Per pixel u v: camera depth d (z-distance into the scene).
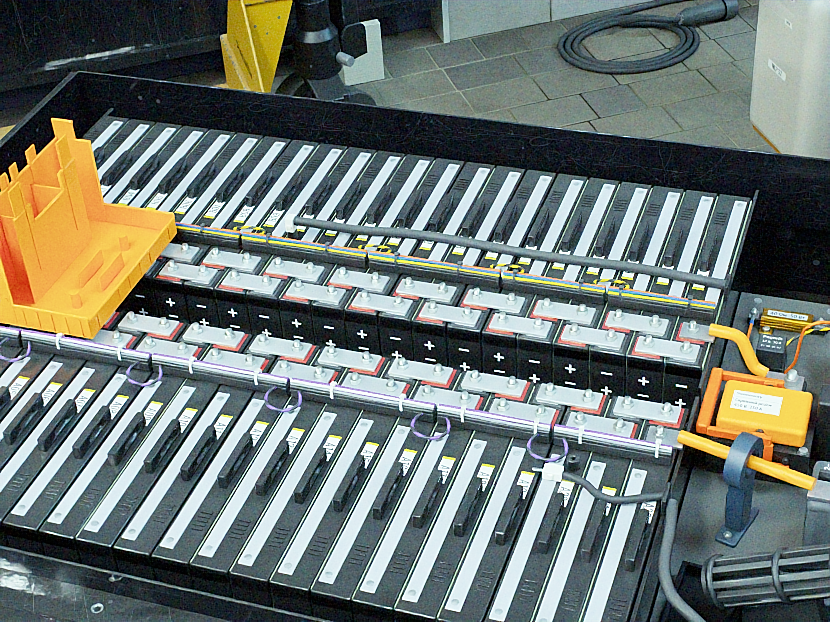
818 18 2.389
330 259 1.574
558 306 1.488
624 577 1.205
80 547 1.283
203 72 3.724
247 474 1.327
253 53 3.039
